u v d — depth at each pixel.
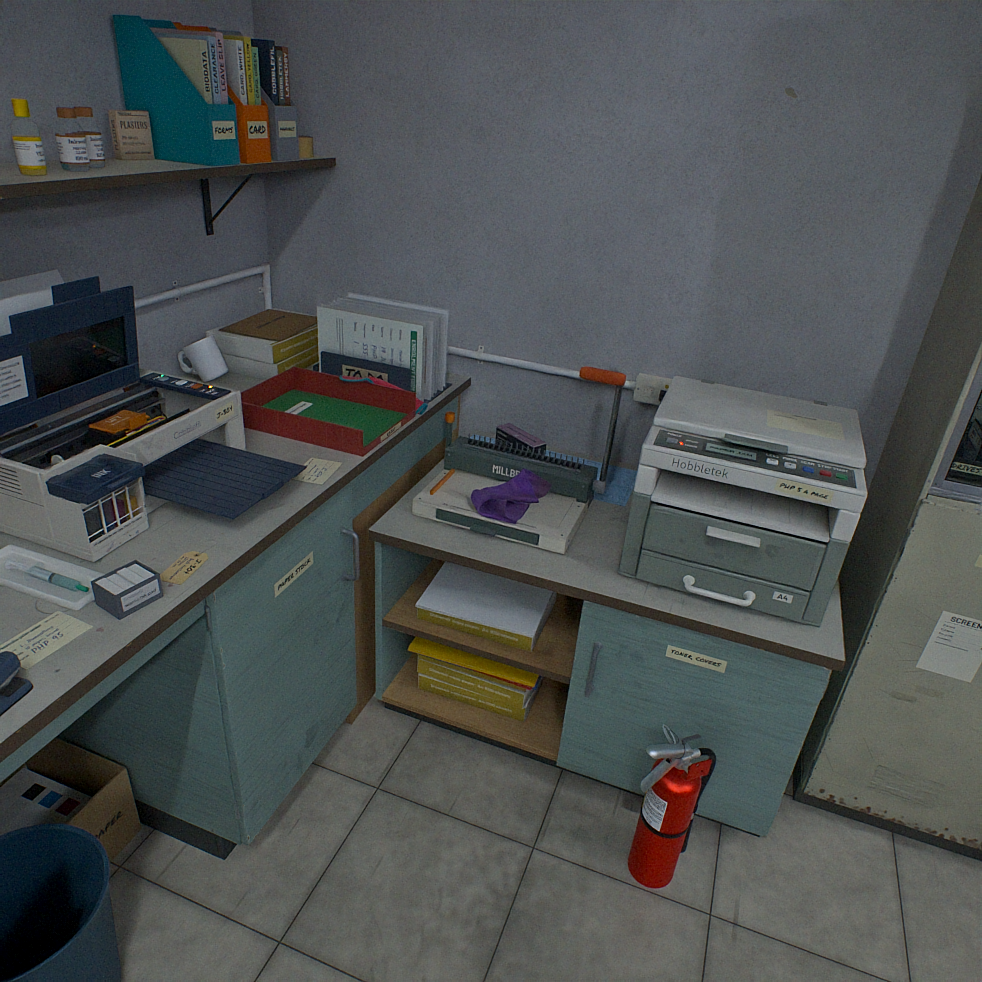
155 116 1.550
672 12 1.555
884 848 1.723
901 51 1.448
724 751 1.563
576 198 1.788
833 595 1.548
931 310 1.624
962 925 1.566
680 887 1.598
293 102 1.760
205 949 1.406
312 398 1.840
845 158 1.559
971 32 1.398
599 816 1.743
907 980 1.455
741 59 1.548
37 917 1.348
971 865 1.699
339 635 1.693
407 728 1.937
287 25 1.852
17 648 0.997
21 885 1.306
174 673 1.334
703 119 1.621
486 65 1.729
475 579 1.860
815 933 1.528
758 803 1.592
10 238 1.409
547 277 1.897
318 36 1.837
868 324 1.681
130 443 1.241
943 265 1.579
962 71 1.428
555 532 1.602
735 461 1.361
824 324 1.714
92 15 1.459
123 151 1.527
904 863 1.691
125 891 1.493
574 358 1.966
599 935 1.492
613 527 1.726
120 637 1.035
